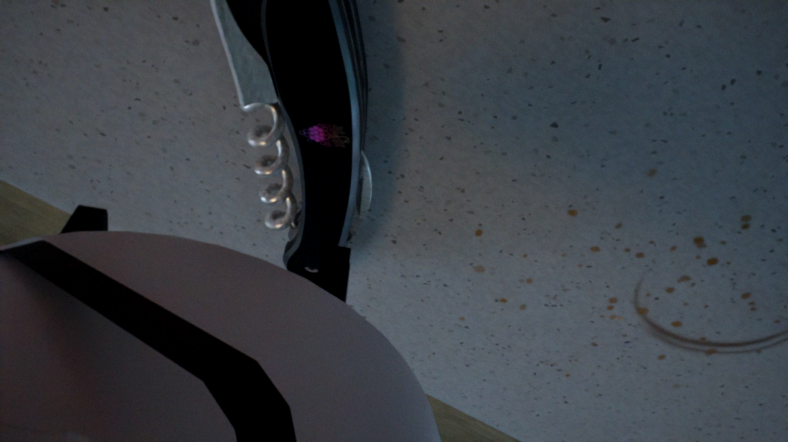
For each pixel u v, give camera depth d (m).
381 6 0.198
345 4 0.190
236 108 0.229
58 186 0.265
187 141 0.242
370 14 0.200
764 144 0.213
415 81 0.214
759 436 0.319
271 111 0.221
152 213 0.269
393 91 0.217
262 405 0.073
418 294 0.282
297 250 0.248
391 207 0.251
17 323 0.099
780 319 0.265
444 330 0.295
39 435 0.068
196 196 0.260
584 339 0.288
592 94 0.209
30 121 0.245
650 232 0.243
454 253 0.263
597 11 0.191
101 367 0.094
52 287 0.104
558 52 0.201
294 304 0.112
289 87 0.201
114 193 0.264
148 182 0.258
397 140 0.230
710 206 0.232
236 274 0.113
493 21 0.197
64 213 1.956
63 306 0.101
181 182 0.256
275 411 0.073
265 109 0.228
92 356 0.095
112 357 0.095
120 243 0.114
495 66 0.207
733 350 0.280
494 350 0.300
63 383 0.091
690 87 0.203
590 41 0.197
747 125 0.209
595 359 0.296
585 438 0.339
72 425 0.087
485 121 0.220
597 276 0.261
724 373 0.291
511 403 0.326
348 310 0.120
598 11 0.191
